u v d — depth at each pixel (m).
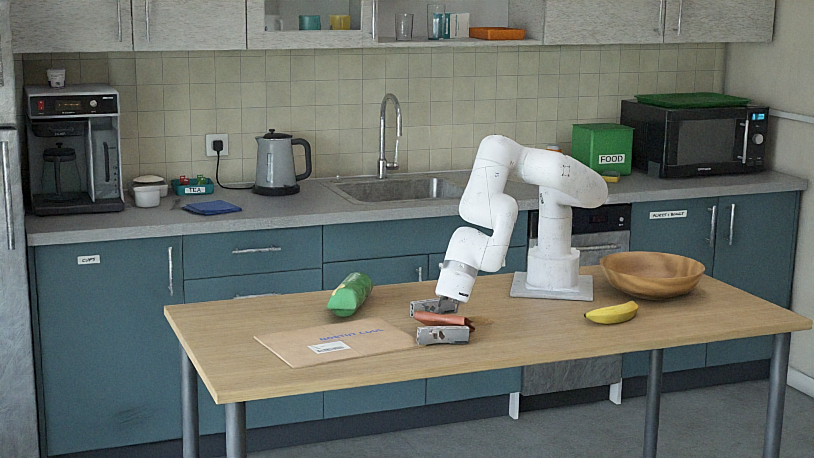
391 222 4.126
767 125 4.806
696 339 2.451
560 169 2.477
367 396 4.249
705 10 4.717
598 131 4.685
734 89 5.164
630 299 2.698
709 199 4.615
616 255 2.839
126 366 3.887
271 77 4.446
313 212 4.000
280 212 3.993
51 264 3.718
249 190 4.366
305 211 4.014
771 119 4.941
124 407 3.916
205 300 3.936
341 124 4.594
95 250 3.760
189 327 2.450
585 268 2.968
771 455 2.644
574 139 4.823
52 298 3.744
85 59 4.178
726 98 4.984
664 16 4.660
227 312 2.558
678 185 4.579
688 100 4.934
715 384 4.925
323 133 4.575
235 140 4.450
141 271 3.832
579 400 4.694
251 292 3.991
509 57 4.798
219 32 4.010
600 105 5.010
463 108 4.774
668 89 5.119
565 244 2.727
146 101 4.292
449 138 4.781
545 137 4.946
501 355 2.301
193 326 2.457
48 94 3.802
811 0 4.656
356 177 4.657
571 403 4.683
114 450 4.006
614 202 4.408
